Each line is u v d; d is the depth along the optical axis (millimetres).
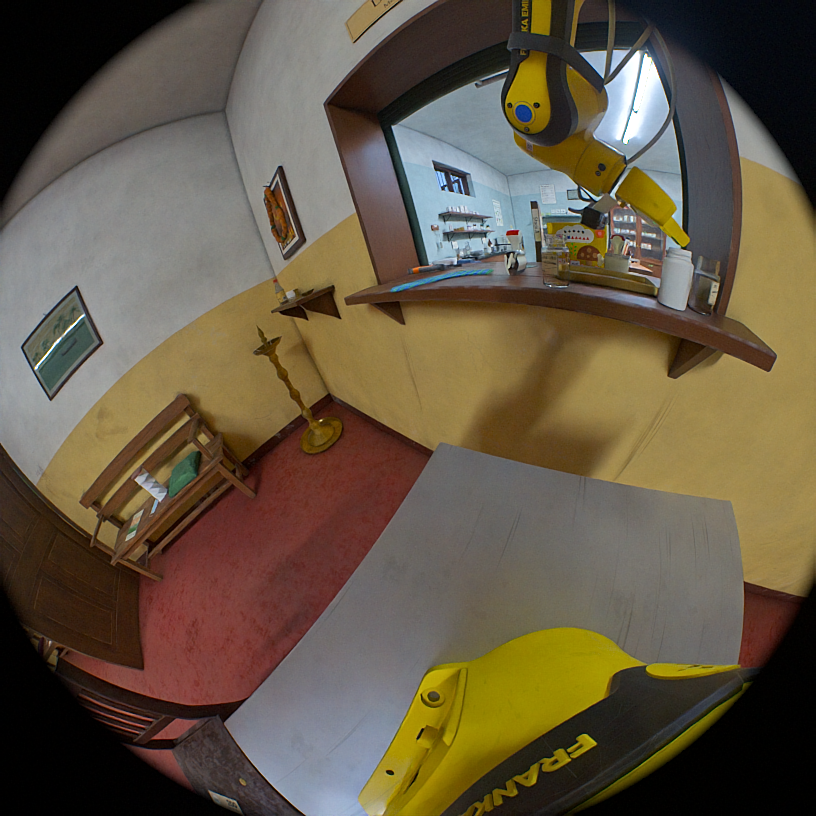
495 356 546
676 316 126
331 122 292
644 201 84
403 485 1136
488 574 124
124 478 649
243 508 1173
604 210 162
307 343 1597
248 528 1034
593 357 348
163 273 677
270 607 625
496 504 171
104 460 519
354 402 1596
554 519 140
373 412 1436
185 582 650
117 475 602
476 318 517
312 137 364
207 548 896
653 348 234
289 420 1726
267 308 1331
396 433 1376
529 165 2476
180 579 658
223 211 801
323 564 827
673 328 136
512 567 122
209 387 1152
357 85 192
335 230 630
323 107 258
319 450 1512
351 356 1161
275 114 311
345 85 183
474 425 784
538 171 2691
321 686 61
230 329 1171
